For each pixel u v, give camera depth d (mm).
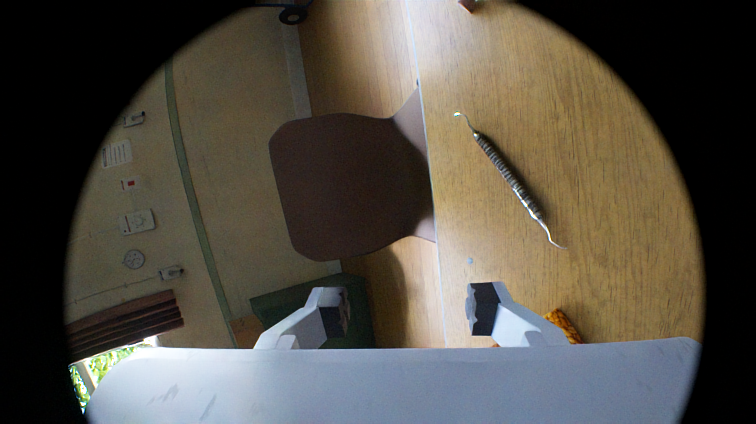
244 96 1758
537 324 94
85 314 1455
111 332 1463
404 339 1901
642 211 177
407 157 757
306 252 742
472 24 227
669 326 180
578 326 243
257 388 71
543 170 228
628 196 182
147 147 1504
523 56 205
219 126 1717
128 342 1527
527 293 278
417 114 676
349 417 63
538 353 74
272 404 67
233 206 1873
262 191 1962
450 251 348
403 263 1650
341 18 1399
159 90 1451
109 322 1483
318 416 64
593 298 225
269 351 83
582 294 233
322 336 120
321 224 745
